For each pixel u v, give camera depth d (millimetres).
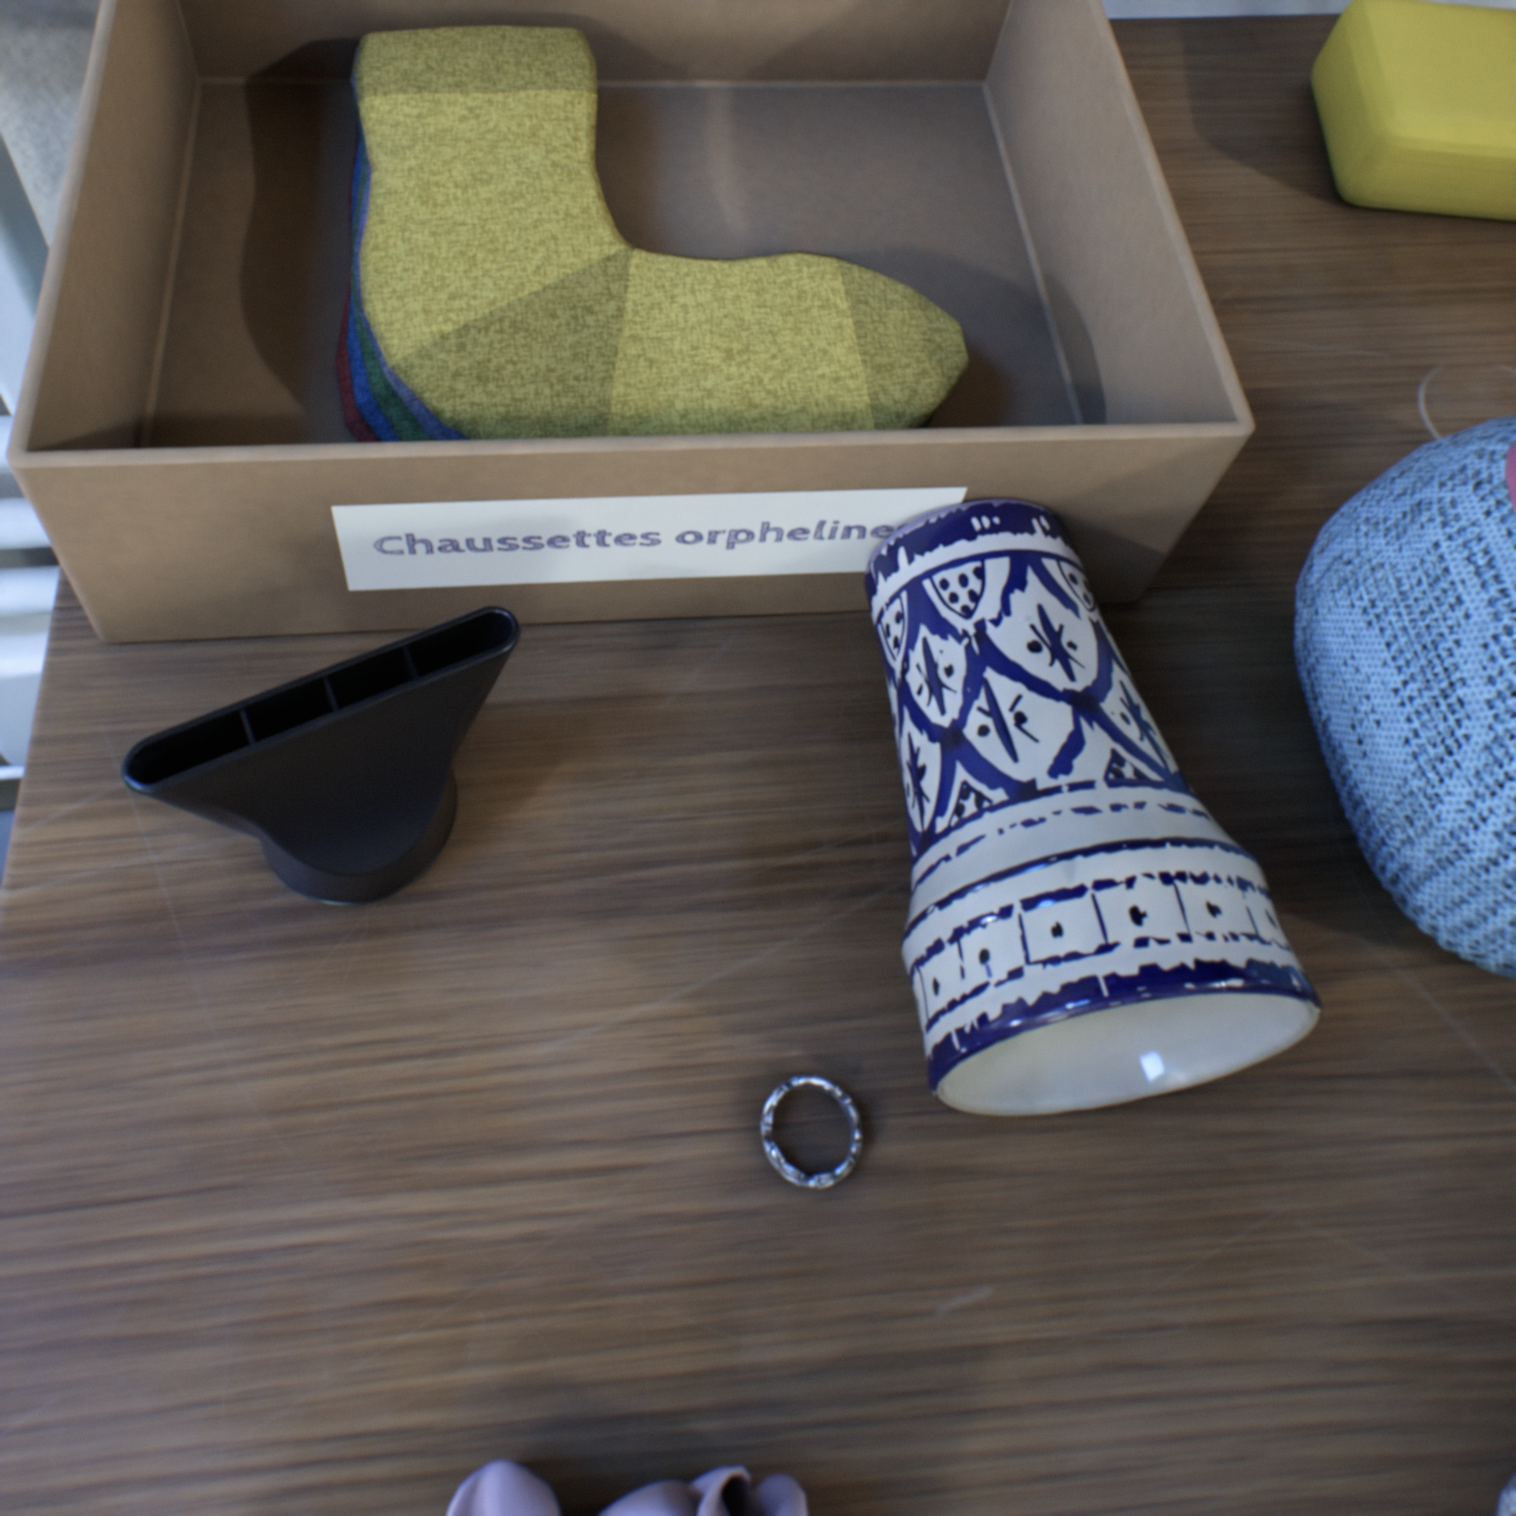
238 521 349
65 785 370
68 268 360
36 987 344
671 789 380
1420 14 519
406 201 438
